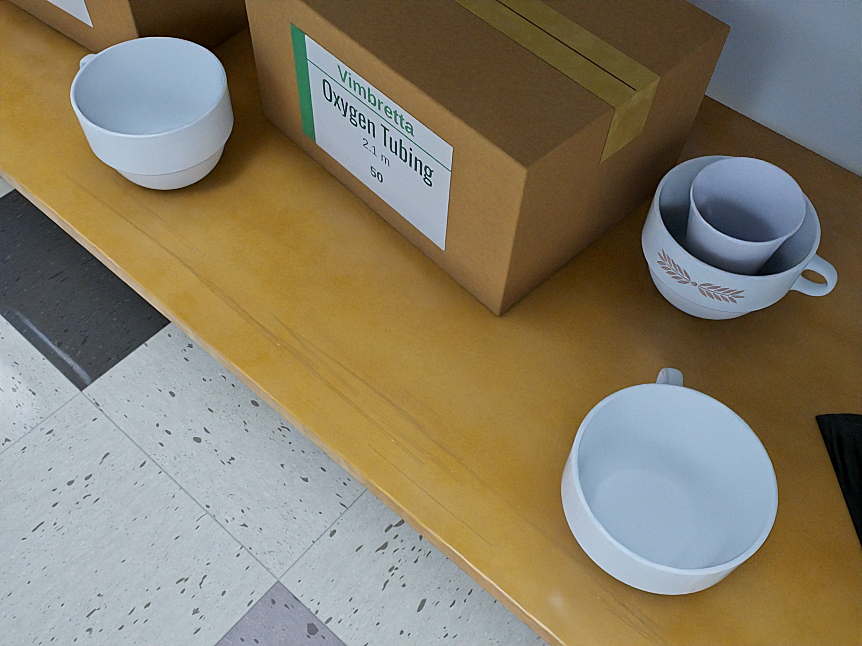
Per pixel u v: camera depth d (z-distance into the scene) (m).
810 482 0.565
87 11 0.738
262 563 0.778
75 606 0.749
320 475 0.831
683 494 0.547
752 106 0.800
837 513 0.553
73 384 0.878
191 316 0.621
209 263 0.651
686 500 0.545
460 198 0.574
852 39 0.695
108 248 0.655
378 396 0.589
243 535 0.793
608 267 0.665
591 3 0.598
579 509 0.469
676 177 0.622
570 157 0.534
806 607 0.517
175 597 0.757
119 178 0.698
